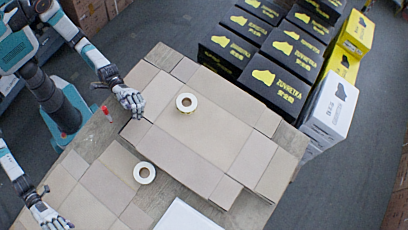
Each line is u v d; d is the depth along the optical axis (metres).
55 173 0.919
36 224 0.828
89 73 2.013
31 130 1.783
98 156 0.966
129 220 0.883
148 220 0.890
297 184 1.792
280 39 1.335
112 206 0.896
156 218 0.897
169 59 1.158
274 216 1.693
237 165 0.954
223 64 1.601
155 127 0.986
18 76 0.983
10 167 0.740
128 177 0.944
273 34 1.344
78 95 1.689
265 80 1.223
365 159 1.905
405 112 2.145
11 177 0.710
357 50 1.482
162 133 0.979
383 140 1.991
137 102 0.906
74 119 1.532
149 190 0.935
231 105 1.046
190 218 0.886
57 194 0.888
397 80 2.301
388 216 1.647
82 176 0.929
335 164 1.871
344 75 1.439
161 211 0.909
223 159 0.959
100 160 0.959
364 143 1.962
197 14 2.336
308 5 1.630
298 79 1.243
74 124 1.555
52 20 0.894
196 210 0.920
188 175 0.927
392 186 1.821
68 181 0.913
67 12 1.880
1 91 1.608
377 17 2.700
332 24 1.616
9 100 1.672
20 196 0.688
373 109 2.108
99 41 2.144
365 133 2.001
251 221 0.916
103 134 1.002
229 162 0.956
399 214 1.509
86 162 0.950
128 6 2.329
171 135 0.979
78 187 0.909
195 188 0.911
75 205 0.881
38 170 1.671
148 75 1.070
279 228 1.661
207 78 1.085
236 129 1.008
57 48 1.890
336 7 1.523
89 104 1.909
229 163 0.955
